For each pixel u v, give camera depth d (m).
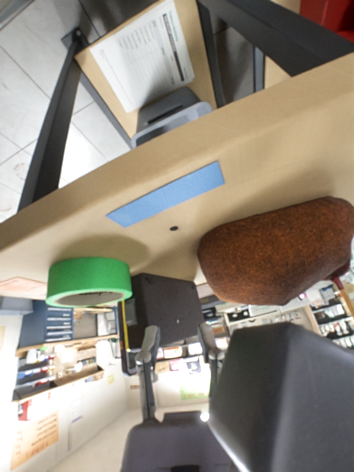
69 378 3.555
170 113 0.585
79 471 2.527
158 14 0.463
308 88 0.098
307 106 0.094
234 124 0.107
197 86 0.655
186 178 0.120
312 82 0.099
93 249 0.182
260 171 0.128
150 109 0.654
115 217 0.142
